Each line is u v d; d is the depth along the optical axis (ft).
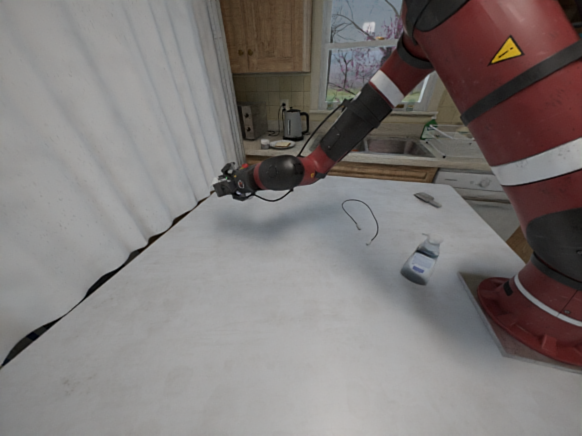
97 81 1.723
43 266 1.526
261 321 1.596
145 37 2.092
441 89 4.641
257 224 2.679
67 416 1.165
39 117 1.463
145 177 2.243
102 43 1.760
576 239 0.736
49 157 1.519
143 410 1.178
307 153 4.319
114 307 1.719
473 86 0.787
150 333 1.535
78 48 1.578
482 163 3.607
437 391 1.226
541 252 0.880
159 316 1.645
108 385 1.278
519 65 0.685
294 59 4.210
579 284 1.165
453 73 0.827
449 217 2.743
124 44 1.880
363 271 1.995
